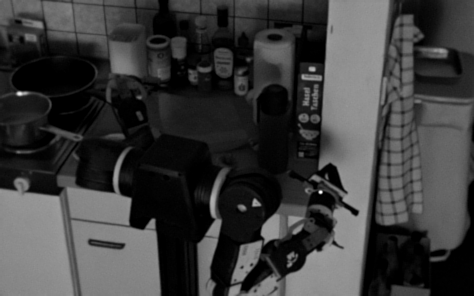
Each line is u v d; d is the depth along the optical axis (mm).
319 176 1774
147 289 2267
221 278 1591
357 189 2076
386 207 2710
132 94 1892
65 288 2318
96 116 2338
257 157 2156
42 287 2336
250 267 1592
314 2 2368
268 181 1535
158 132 1878
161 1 2408
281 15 2411
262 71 2176
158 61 2396
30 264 2296
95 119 2316
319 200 1735
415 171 2686
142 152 1596
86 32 2581
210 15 2460
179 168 1510
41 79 2459
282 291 2270
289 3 2386
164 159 1534
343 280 2247
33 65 2449
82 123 2291
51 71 2478
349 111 1961
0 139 2161
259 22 2438
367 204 2095
